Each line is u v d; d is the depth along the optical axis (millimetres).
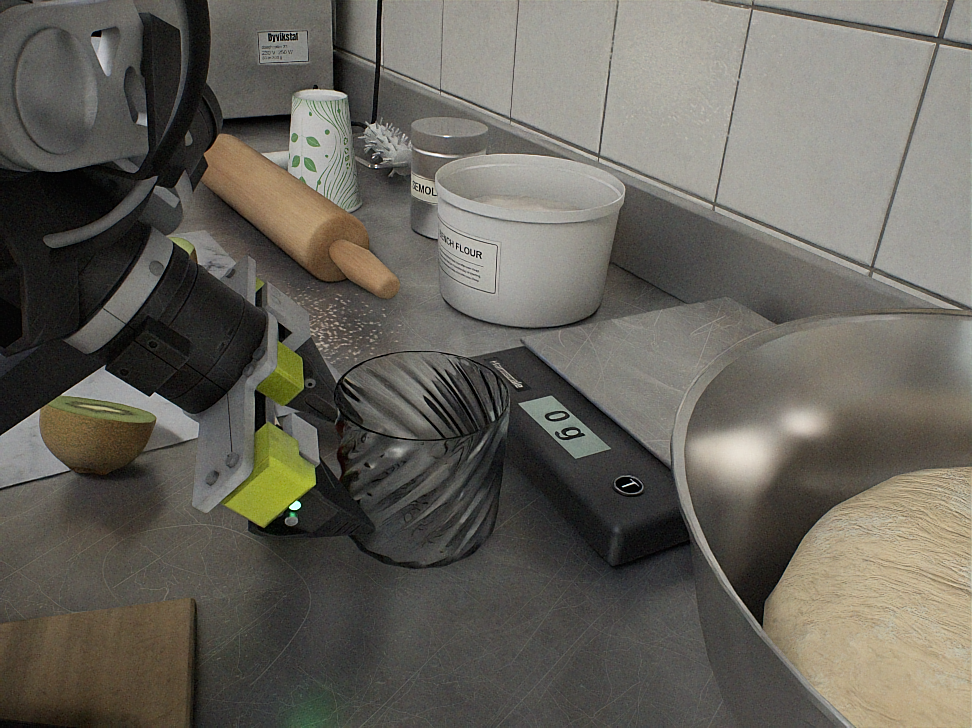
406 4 1055
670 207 722
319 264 709
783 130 636
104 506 458
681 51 702
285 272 740
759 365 389
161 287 333
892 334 423
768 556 401
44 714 331
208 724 345
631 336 593
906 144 561
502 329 669
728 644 267
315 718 351
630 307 719
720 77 674
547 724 355
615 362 559
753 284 665
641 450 483
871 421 433
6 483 468
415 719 353
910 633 286
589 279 672
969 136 524
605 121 797
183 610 382
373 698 361
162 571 419
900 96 555
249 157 826
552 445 482
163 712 335
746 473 396
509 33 892
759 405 395
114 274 323
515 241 635
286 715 351
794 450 418
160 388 354
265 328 369
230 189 814
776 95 634
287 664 374
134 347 326
